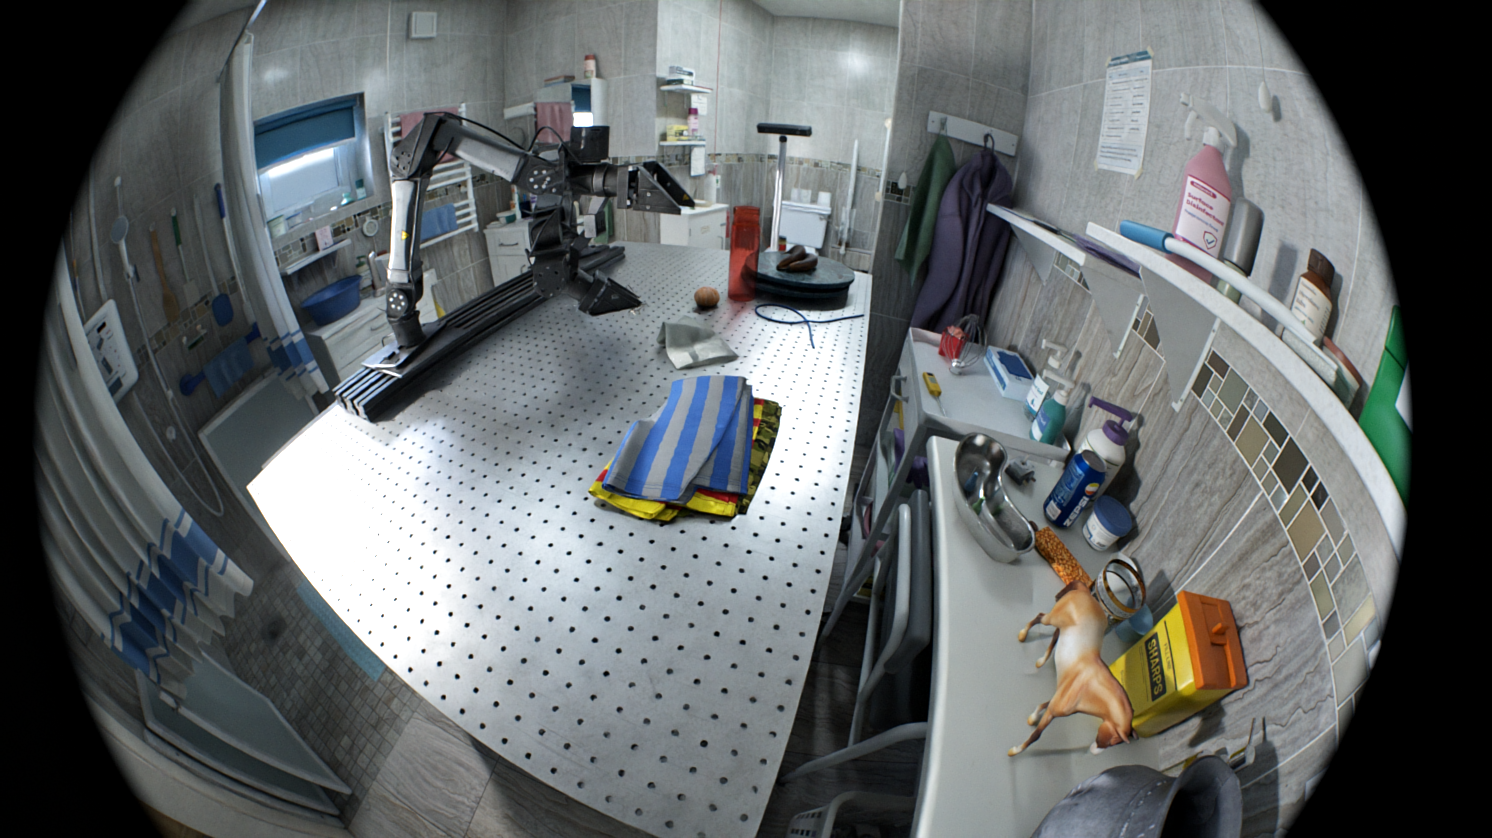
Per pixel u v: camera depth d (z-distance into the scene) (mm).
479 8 1236
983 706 324
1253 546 183
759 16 1960
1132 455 477
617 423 601
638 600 388
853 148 2621
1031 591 428
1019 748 263
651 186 570
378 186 1316
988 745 289
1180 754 170
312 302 1156
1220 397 277
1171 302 310
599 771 257
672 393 648
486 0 1235
